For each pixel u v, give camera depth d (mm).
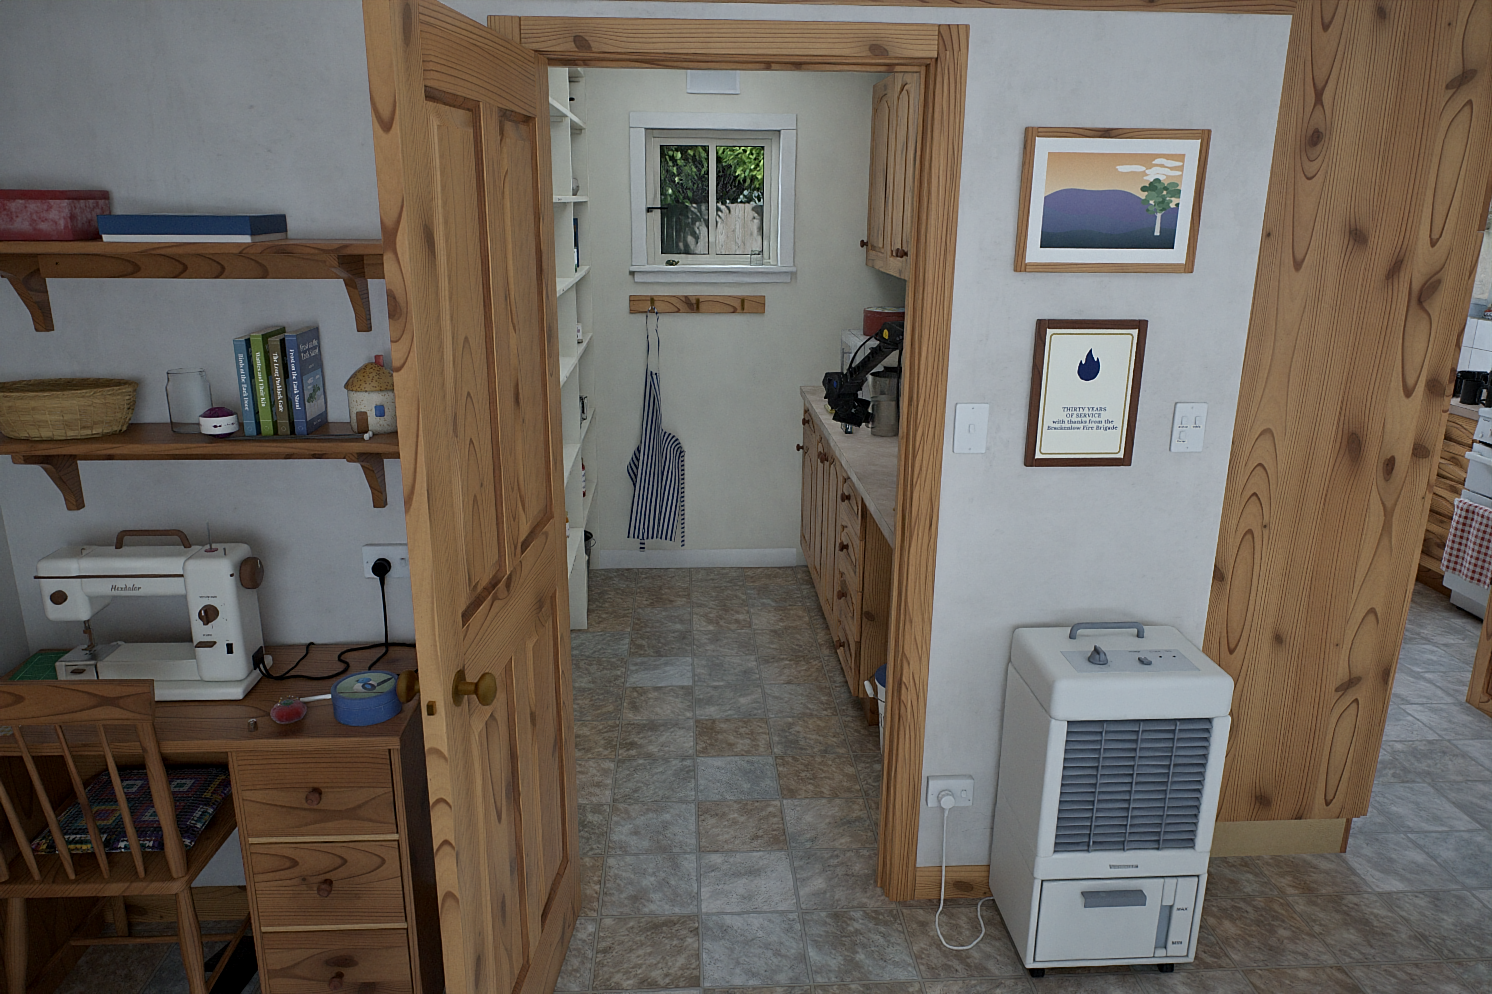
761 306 4724
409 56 1365
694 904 2647
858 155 4583
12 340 2173
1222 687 2183
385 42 1308
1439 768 3314
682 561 5048
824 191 4617
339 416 2257
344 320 2201
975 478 2380
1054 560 2448
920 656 2477
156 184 2104
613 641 4211
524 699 2027
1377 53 2290
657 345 4764
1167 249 2245
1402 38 2284
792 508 5020
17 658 2321
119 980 2370
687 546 5043
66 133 2068
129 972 2395
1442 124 2341
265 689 2156
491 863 1843
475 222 1662
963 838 2647
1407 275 2434
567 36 2056
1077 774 2247
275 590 2358
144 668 2110
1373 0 2259
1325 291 2433
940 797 2564
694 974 2408
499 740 1873
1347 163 2353
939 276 2229
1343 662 2711
